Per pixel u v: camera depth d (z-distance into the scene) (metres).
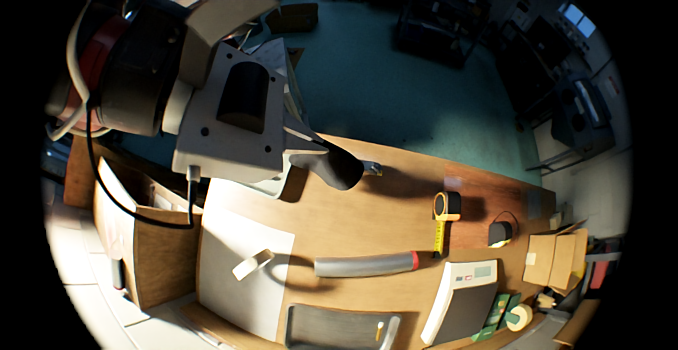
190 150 0.079
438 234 0.370
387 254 0.352
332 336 0.305
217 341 0.210
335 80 1.648
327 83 1.639
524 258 0.316
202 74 0.074
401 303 0.333
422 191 0.420
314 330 0.313
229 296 0.338
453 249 0.368
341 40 1.876
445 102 1.557
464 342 0.247
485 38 2.061
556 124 0.801
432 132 1.452
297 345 0.285
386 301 0.338
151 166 0.774
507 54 1.435
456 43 1.514
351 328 0.313
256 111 0.110
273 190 0.430
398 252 0.358
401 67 1.705
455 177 0.425
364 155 0.453
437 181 0.426
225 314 0.315
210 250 0.380
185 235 0.381
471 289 0.270
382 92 1.590
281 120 0.154
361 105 1.546
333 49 1.815
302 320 0.323
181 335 0.151
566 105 0.552
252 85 0.111
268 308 0.333
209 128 0.092
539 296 0.207
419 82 1.636
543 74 0.814
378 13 2.162
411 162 0.444
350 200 0.420
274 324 0.316
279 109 0.155
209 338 0.205
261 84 0.120
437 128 1.464
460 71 1.725
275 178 0.439
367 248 0.384
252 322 0.314
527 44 0.924
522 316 0.165
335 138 0.469
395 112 1.518
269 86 0.151
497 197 0.398
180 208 0.529
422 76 1.666
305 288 0.356
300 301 0.344
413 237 0.386
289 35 1.971
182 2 0.202
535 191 0.388
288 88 0.585
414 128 1.466
